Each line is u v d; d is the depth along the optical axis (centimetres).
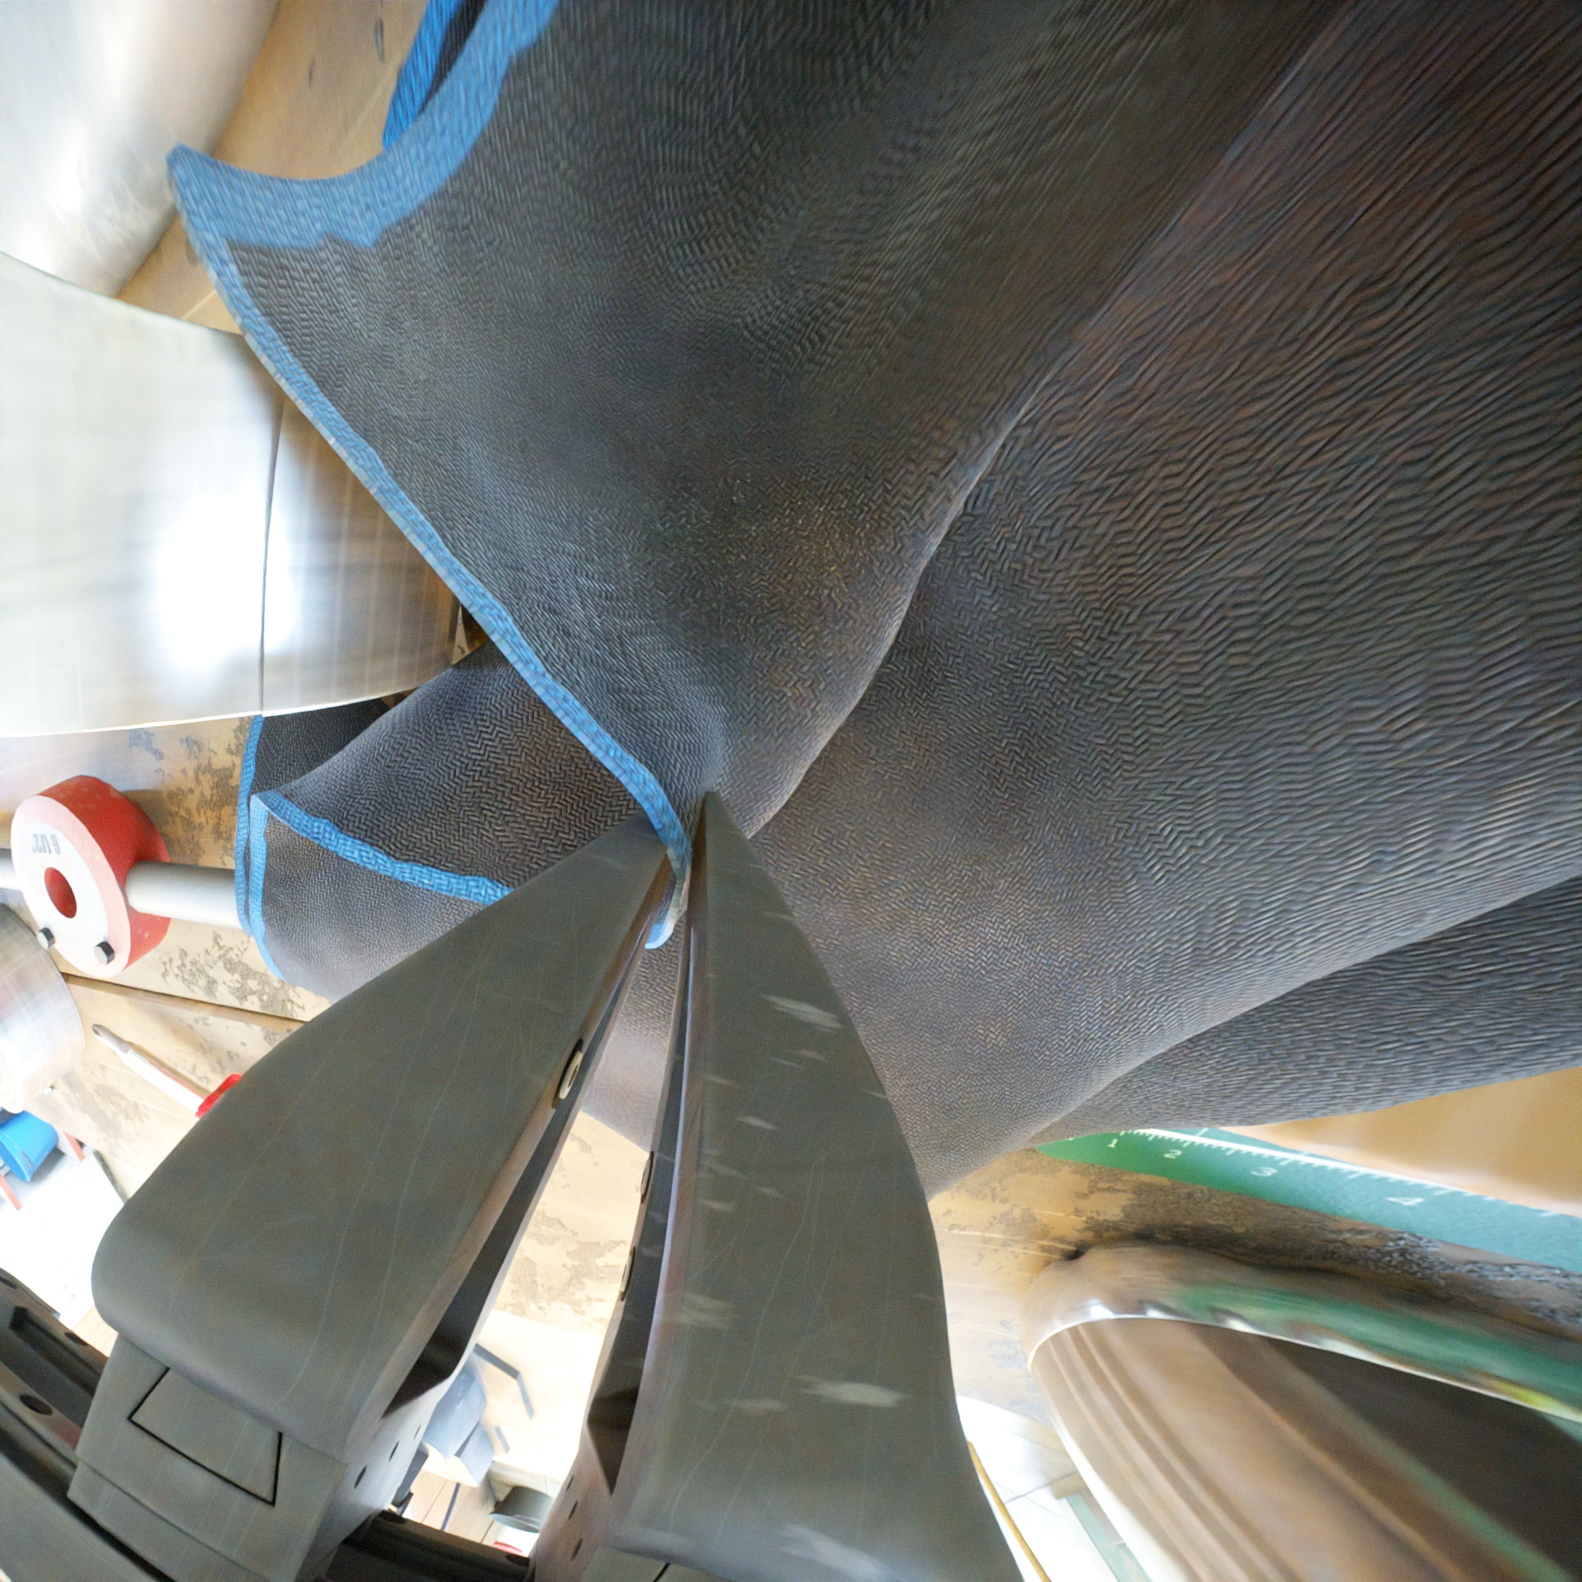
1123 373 5.3
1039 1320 13.3
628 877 6.4
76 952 23.0
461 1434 49.0
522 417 7.1
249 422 5.5
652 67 6.3
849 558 6.2
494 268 6.4
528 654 6.3
